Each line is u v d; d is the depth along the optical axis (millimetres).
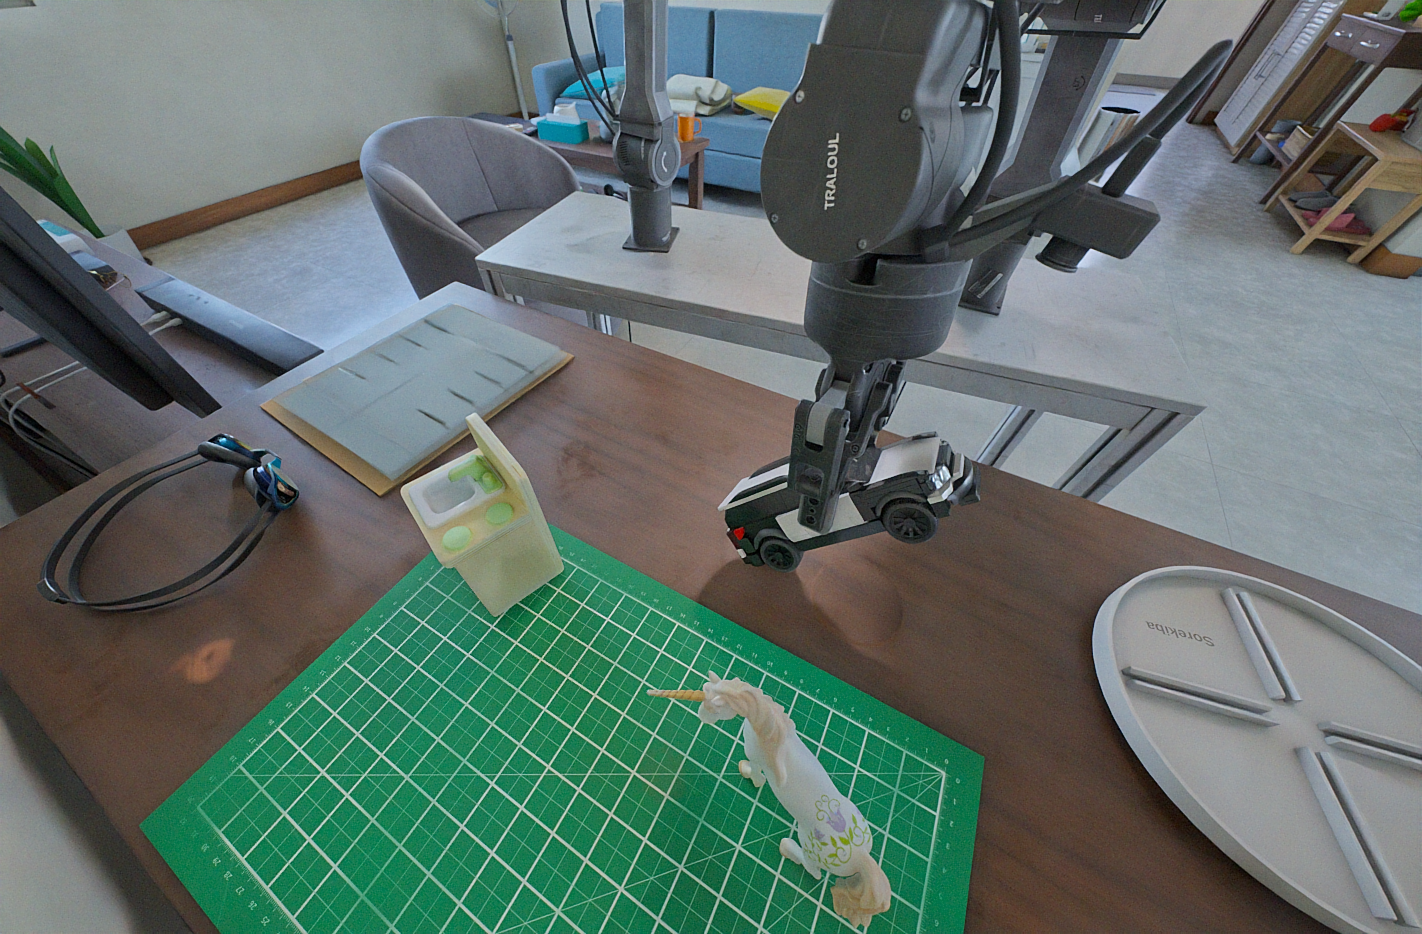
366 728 318
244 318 1076
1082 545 417
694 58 2913
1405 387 1727
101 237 2216
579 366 592
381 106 3180
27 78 2012
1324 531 1306
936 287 206
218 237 2585
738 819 285
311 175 2981
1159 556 410
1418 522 1326
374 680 338
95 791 296
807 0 2697
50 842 277
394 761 305
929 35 127
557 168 1805
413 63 3248
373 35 2995
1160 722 312
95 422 928
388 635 360
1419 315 2059
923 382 601
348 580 394
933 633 364
